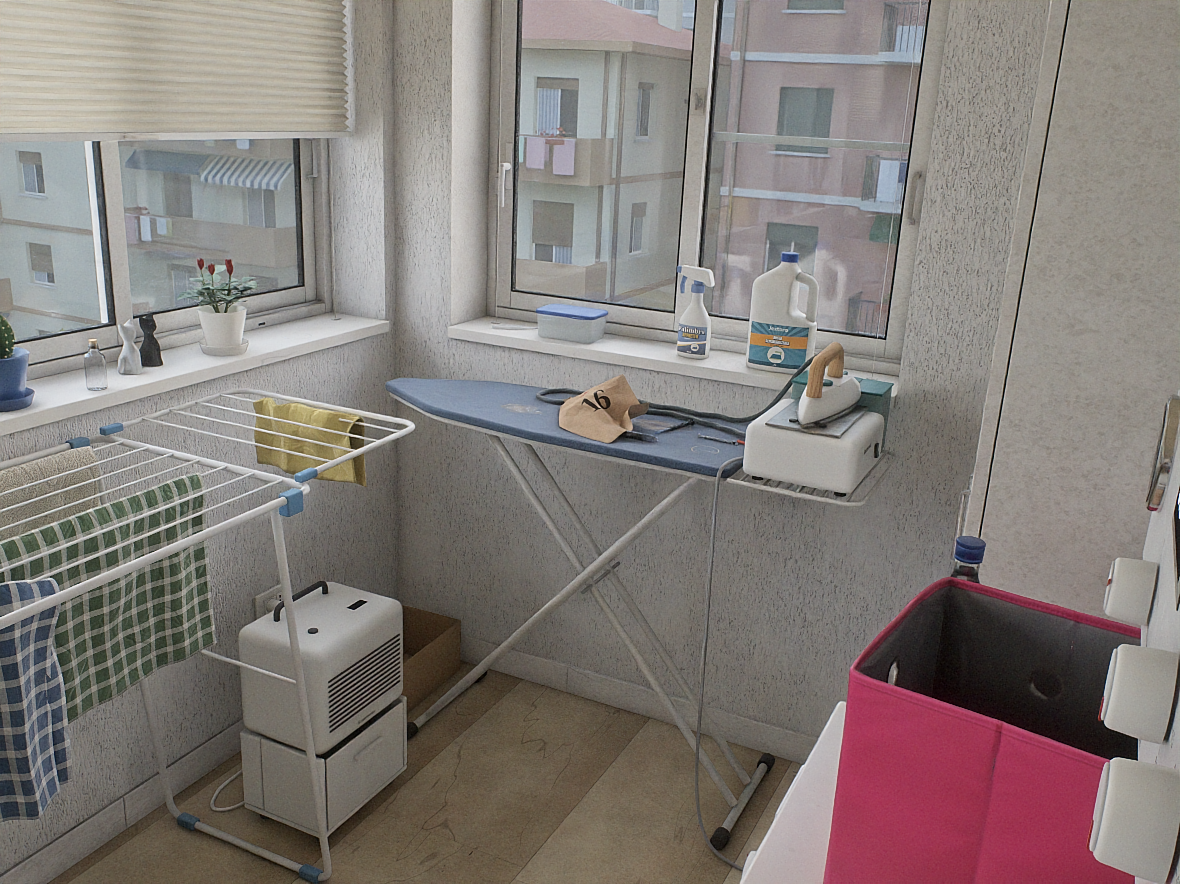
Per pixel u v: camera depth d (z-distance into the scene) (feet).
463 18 9.023
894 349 8.653
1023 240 4.074
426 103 9.193
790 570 8.791
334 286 9.590
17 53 6.572
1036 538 4.326
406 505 10.415
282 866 7.673
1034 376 4.174
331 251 9.838
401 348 9.965
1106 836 0.803
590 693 9.963
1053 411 4.176
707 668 9.377
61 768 5.315
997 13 7.114
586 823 8.282
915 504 8.192
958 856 3.130
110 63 7.143
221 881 7.502
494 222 9.875
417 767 8.864
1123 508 4.152
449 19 8.896
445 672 10.129
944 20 7.890
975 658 3.880
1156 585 1.418
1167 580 1.280
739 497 8.828
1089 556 4.253
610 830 8.217
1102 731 3.667
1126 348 4.007
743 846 8.114
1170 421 1.543
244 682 7.723
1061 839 2.934
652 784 8.793
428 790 8.581
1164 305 3.916
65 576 5.625
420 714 9.617
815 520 8.584
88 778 7.613
